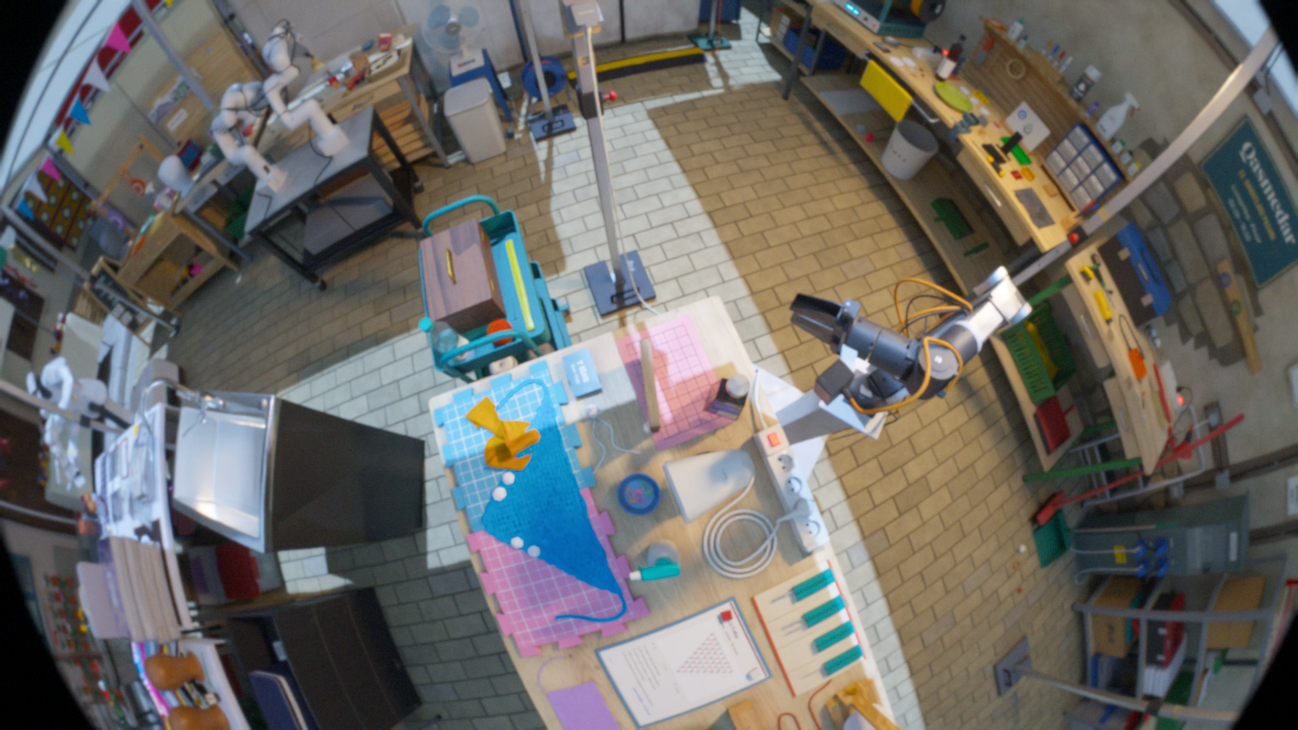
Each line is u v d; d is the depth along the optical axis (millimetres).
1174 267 770
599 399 872
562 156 2081
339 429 1004
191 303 1764
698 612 717
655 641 694
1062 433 1395
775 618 711
